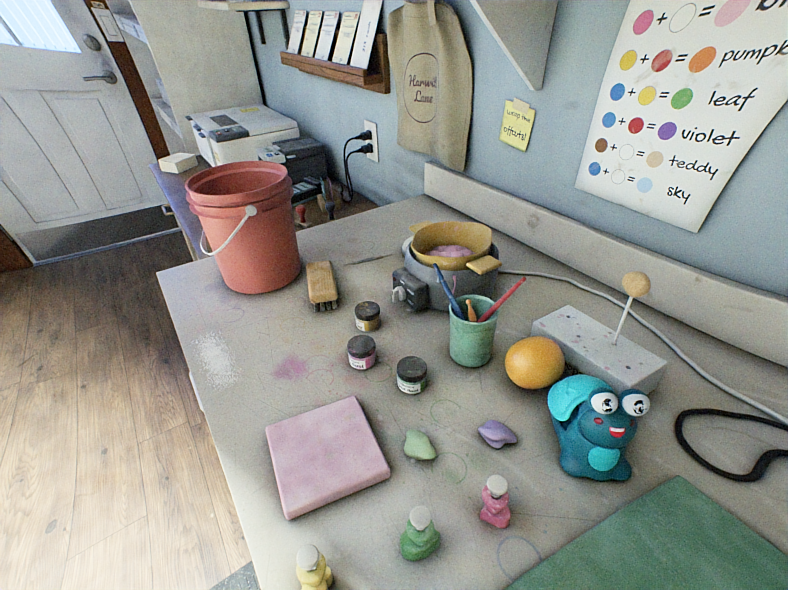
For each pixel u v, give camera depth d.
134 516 1.384
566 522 0.437
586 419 0.440
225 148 1.557
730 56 0.550
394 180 1.297
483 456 0.501
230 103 1.980
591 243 0.759
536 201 0.857
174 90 1.848
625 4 0.619
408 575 0.405
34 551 1.349
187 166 1.781
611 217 0.731
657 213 0.658
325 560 0.383
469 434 0.525
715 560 0.407
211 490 1.434
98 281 2.558
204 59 1.851
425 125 1.023
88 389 1.845
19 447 1.640
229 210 0.688
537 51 0.714
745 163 0.566
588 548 0.409
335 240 0.958
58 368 1.963
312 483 0.465
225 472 0.502
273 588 0.403
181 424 1.663
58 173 2.593
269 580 0.409
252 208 0.679
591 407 0.423
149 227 2.963
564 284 0.773
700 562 0.404
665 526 0.425
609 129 0.680
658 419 0.532
